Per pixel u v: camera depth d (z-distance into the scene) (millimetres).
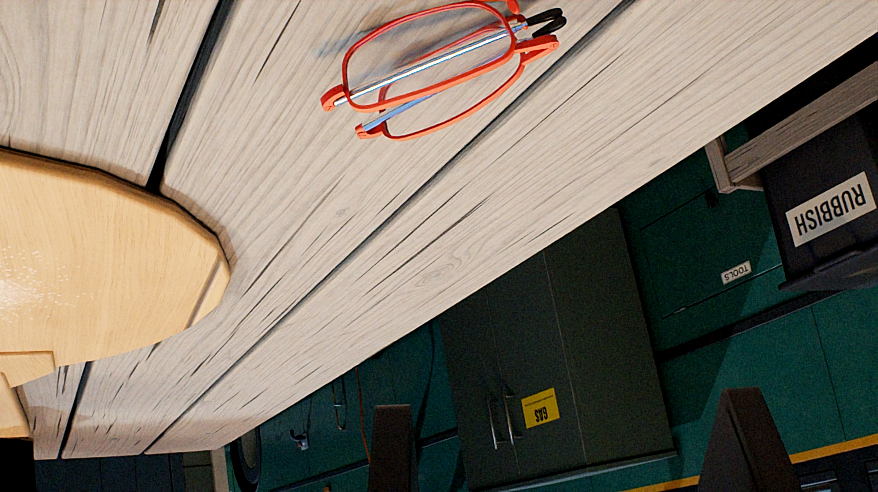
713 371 2237
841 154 1424
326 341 579
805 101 1501
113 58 216
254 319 494
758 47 271
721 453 88
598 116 305
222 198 319
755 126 1615
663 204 2434
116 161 273
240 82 242
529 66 262
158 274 366
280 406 821
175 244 335
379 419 87
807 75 297
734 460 84
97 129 251
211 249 348
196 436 945
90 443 889
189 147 274
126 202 288
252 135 275
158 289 386
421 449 3765
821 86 1467
